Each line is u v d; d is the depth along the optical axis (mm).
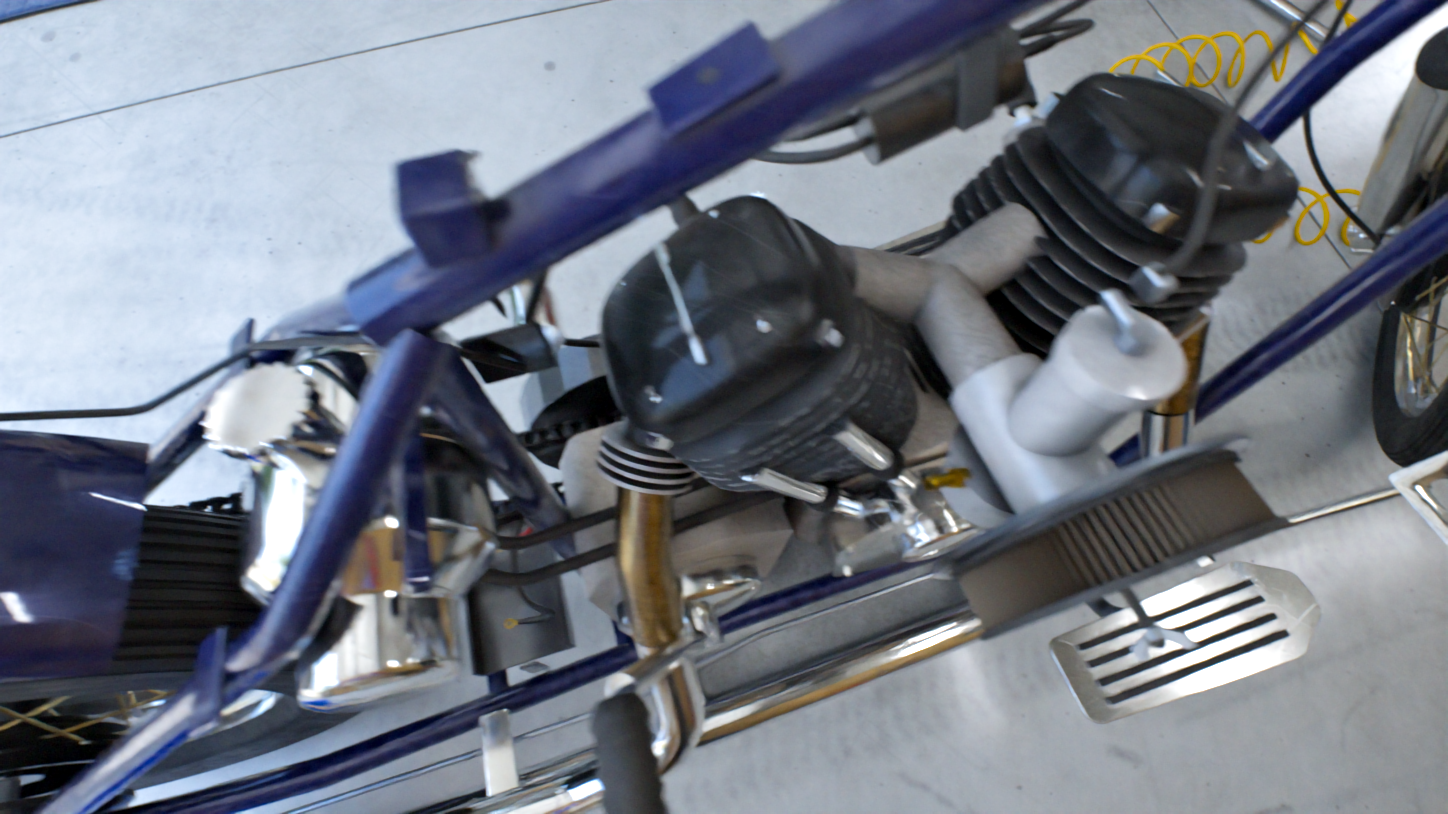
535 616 649
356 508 277
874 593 663
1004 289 376
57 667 312
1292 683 853
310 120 1160
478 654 626
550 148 1146
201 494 913
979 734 825
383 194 1104
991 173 388
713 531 489
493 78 1203
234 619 419
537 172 242
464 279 248
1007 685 847
